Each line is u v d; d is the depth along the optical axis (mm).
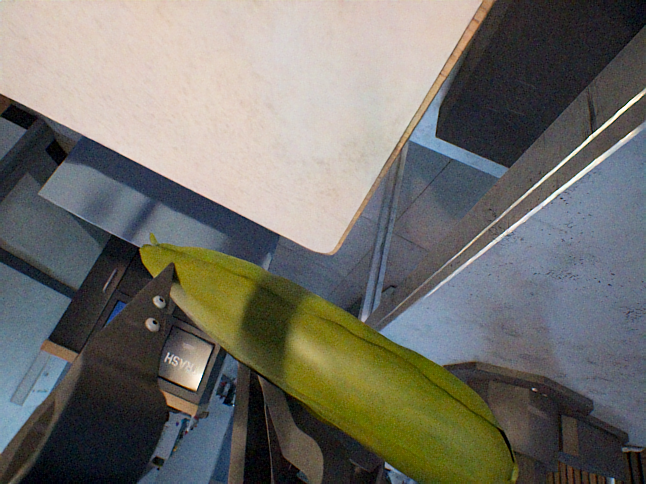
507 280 259
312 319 110
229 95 235
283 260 2581
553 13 532
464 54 729
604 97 161
